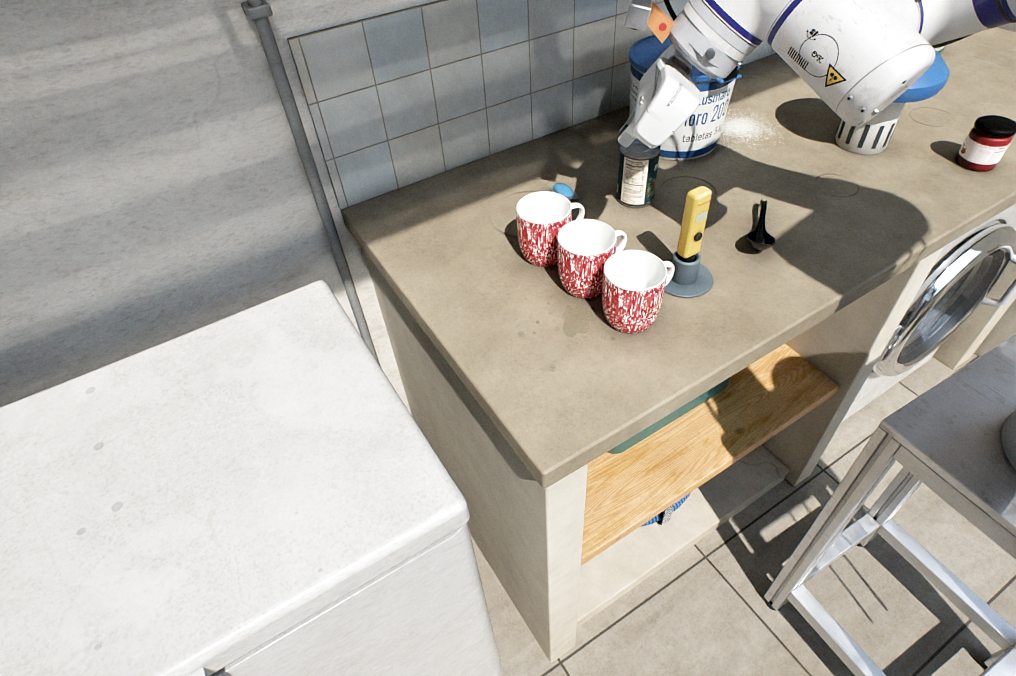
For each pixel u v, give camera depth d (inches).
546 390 31.52
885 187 42.80
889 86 23.97
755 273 37.09
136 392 35.04
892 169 44.32
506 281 37.45
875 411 72.18
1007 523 31.89
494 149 47.59
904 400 73.10
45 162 32.40
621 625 56.78
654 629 56.42
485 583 60.01
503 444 35.24
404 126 42.17
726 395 53.74
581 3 43.86
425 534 29.00
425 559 30.91
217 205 38.74
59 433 33.23
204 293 41.93
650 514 46.41
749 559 60.59
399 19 37.55
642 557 59.19
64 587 27.33
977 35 59.77
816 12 24.61
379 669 36.34
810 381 54.43
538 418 30.33
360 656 33.76
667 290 36.14
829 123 49.25
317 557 27.83
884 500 55.17
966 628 55.48
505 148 48.11
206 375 35.73
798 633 55.67
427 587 33.04
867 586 58.31
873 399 72.31
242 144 37.31
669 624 56.67
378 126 41.12
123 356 41.47
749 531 62.60
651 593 58.70
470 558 34.20
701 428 51.47
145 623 26.09
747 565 60.18
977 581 58.28
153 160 35.14
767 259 37.94
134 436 32.89
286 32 34.88
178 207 37.49
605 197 43.20
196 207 38.09
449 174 46.08
